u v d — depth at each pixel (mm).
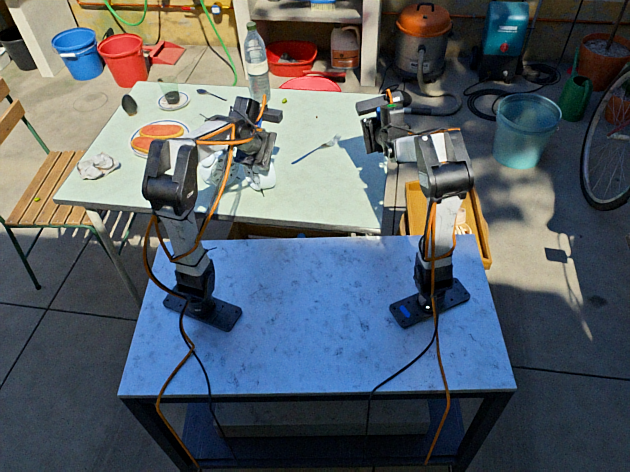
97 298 2156
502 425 1733
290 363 1135
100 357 1964
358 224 1385
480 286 1258
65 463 1696
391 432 1495
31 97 3254
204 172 1440
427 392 1087
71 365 1945
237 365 1136
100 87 3302
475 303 1225
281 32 3463
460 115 2951
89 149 1655
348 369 1120
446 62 3358
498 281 2142
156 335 1196
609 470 1620
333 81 3224
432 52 2992
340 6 2995
